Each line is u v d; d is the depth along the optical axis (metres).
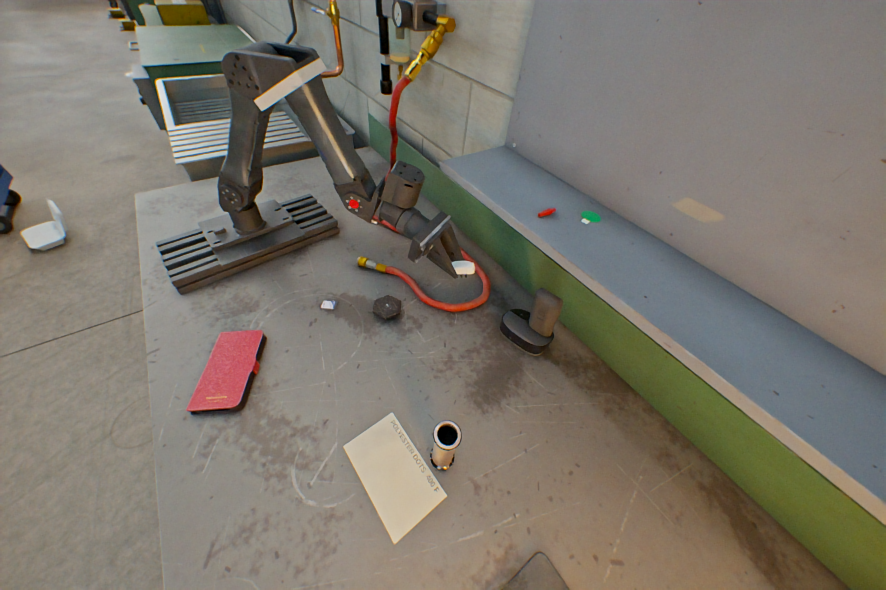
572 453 0.524
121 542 1.067
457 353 0.637
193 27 2.167
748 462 0.482
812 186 0.353
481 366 0.621
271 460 0.487
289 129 1.222
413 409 0.555
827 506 0.418
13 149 2.693
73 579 1.000
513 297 0.749
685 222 0.469
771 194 0.383
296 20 1.574
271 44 0.520
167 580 0.392
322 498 0.459
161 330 0.626
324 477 0.477
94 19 6.005
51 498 1.133
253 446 0.498
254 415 0.530
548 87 0.572
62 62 4.254
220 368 0.562
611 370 0.634
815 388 0.341
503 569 0.420
